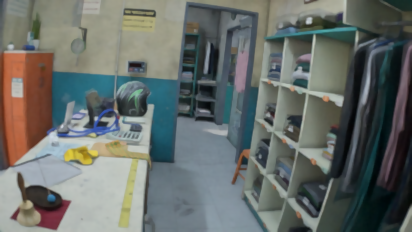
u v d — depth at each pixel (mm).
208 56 5785
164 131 3249
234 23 4829
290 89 1788
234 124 4021
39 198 660
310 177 1684
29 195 655
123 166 1054
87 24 2818
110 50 2938
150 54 3044
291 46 1917
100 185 856
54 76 2842
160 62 3086
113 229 626
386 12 1116
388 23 1005
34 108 2358
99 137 1363
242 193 2634
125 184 902
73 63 2869
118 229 632
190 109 6355
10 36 2196
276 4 2986
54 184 780
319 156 1475
